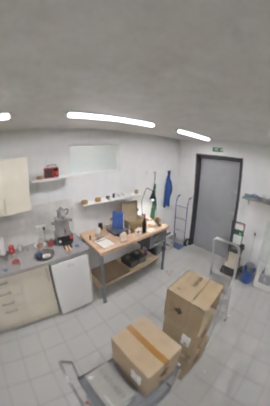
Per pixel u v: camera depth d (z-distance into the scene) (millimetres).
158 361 868
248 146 2861
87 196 2829
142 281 3129
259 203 2867
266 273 2543
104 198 2997
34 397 993
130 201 3203
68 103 1148
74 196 2673
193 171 4030
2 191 1673
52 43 397
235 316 2136
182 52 492
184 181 4287
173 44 448
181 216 4529
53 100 1021
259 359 1330
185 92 925
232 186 3397
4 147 1799
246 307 2252
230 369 1358
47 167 2287
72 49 464
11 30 255
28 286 1850
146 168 3589
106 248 2427
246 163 2967
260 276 2564
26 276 1819
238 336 1783
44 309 2044
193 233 4385
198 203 4176
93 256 3139
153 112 1534
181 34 383
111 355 1724
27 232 2243
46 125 1901
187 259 3799
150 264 3652
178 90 907
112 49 498
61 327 2032
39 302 1981
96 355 1704
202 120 1658
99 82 817
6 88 629
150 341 1019
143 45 472
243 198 2940
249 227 3101
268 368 1148
